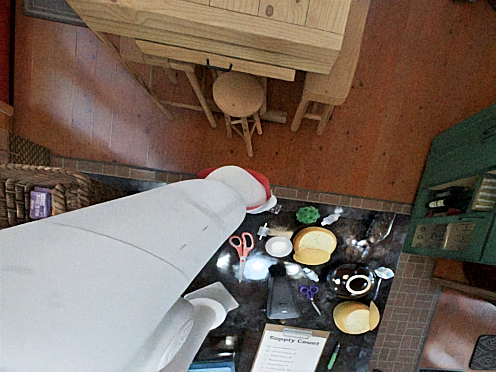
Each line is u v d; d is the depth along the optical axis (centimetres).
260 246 42.1
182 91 118.0
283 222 41.7
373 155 132.2
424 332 155.6
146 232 6.3
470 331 158.7
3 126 110.2
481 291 115.5
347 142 129.7
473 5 123.2
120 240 5.5
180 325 10.7
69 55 111.1
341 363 47.9
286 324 45.3
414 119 130.7
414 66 125.8
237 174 17.4
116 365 5.0
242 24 50.3
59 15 107.5
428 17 122.2
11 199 32.5
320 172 131.2
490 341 160.9
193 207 9.1
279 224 41.7
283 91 122.2
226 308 37.2
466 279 151.5
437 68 127.1
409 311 151.8
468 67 128.4
